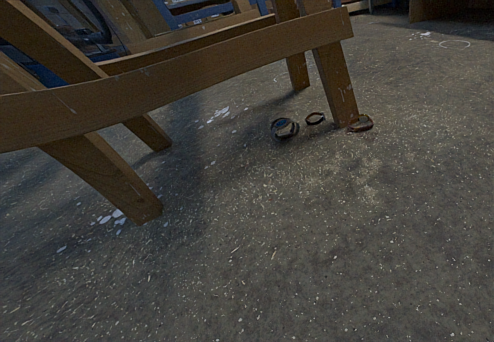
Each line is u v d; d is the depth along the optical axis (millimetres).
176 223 493
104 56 1248
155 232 485
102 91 367
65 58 501
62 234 536
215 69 425
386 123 623
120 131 1009
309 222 435
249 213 476
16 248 525
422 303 304
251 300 346
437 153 508
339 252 382
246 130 738
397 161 511
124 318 353
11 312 402
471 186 429
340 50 542
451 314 287
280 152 610
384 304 313
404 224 398
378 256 366
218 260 407
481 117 581
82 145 405
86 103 365
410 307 304
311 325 308
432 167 481
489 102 628
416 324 287
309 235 415
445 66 859
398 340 278
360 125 636
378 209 429
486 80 730
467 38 1098
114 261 444
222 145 700
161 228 490
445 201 416
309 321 313
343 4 2079
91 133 418
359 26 1692
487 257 330
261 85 1037
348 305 320
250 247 416
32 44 474
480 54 911
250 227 449
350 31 504
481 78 745
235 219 471
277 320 319
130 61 585
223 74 436
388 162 513
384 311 306
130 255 449
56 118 360
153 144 739
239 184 548
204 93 1152
